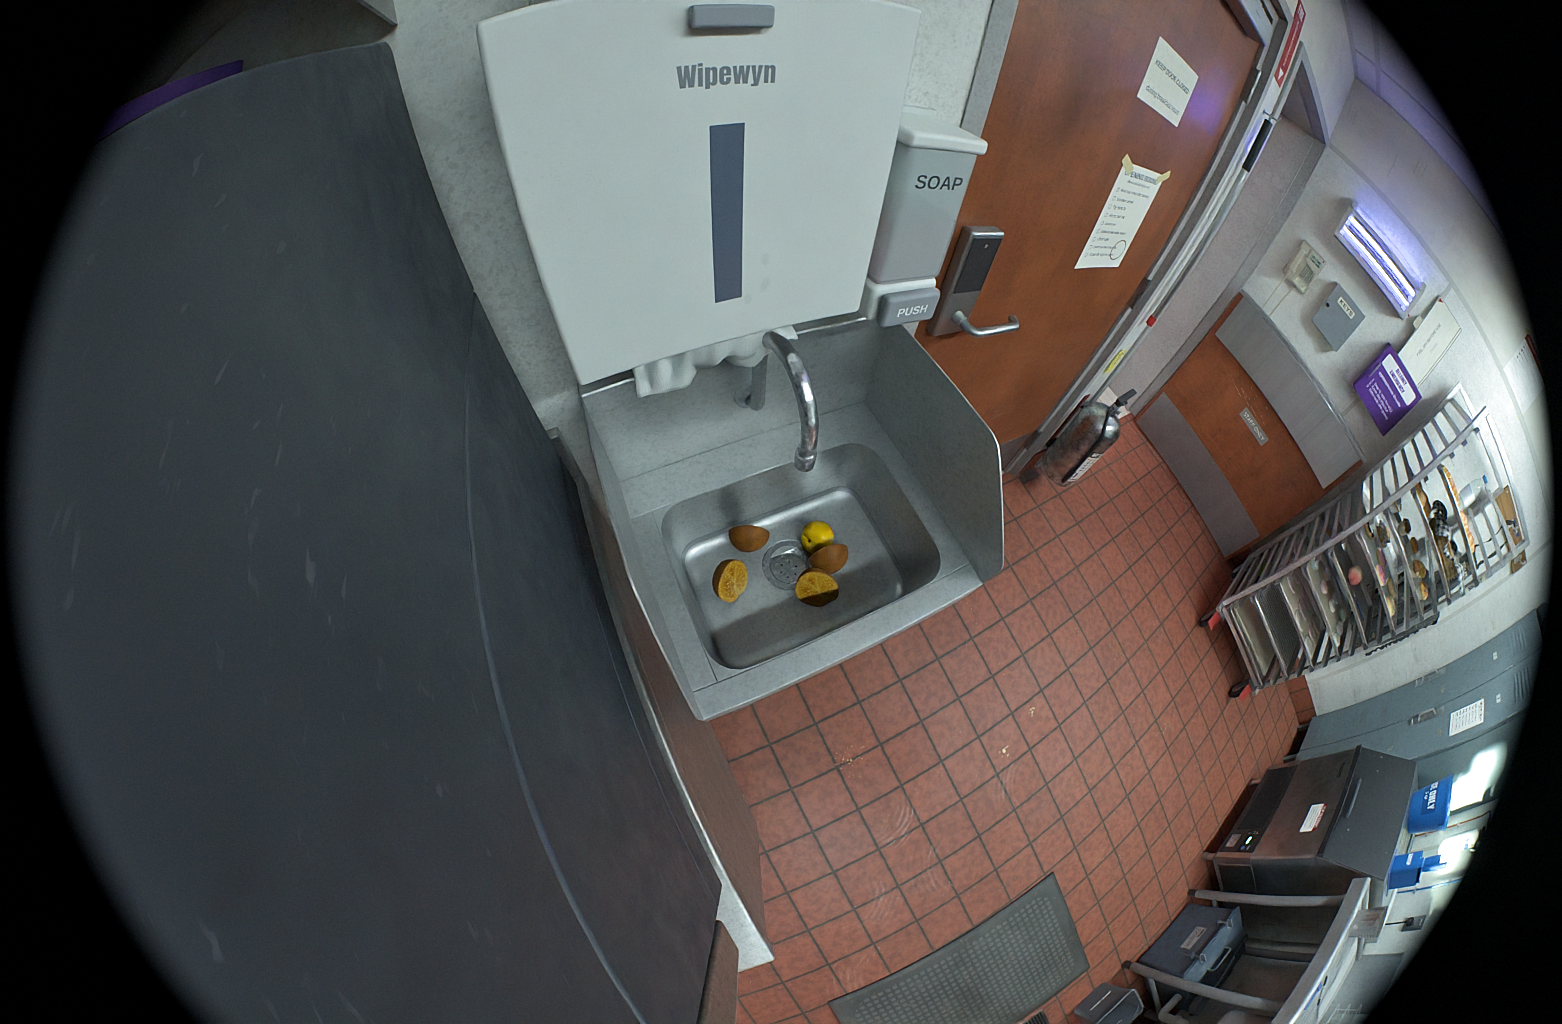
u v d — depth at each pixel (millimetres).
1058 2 220
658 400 540
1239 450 1424
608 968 107
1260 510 1366
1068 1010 683
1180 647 1422
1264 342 1096
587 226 238
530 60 128
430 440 170
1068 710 1312
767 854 1082
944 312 683
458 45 139
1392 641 582
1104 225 637
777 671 529
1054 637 1446
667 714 546
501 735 145
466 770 109
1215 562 1642
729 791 811
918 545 665
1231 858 753
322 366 90
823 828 1129
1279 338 1010
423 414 168
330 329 95
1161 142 448
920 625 1456
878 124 244
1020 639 1441
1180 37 219
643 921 161
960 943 909
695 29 149
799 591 684
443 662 127
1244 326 1171
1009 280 706
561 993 73
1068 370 1184
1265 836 677
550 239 233
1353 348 676
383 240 134
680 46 156
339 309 100
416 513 142
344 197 94
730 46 166
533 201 205
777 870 1058
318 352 88
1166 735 1237
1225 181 523
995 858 1066
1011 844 1087
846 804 1168
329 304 93
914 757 1243
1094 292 849
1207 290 1321
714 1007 154
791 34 167
